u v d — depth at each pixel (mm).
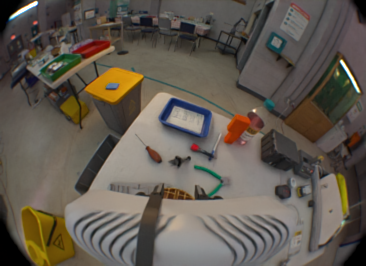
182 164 418
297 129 2000
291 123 1949
